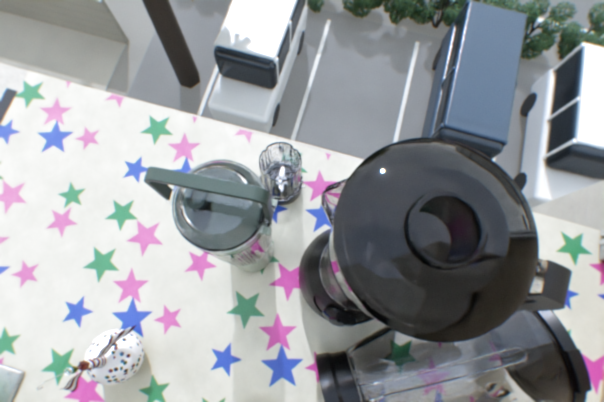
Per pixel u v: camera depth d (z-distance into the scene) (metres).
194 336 0.568
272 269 0.593
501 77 6.737
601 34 7.788
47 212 0.610
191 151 0.638
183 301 0.580
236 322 0.574
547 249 0.606
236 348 0.565
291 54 7.608
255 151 0.640
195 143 0.642
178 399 0.547
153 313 0.575
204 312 0.577
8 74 1.135
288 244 0.603
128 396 0.547
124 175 0.627
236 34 6.611
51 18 8.455
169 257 0.596
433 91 7.749
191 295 0.582
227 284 0.587
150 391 0.549
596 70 6.533
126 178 0.626
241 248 0.319
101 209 0.613
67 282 0.584
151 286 0.585
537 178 7.010
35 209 0.611
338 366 0.460
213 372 0.556
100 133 0.644
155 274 0.589
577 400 0.387
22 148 0.636
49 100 0.658
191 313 0.576
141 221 0.609
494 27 6.987
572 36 7.764
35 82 0.666
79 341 0.564
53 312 0.573
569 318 0.581
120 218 0.609
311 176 0.630
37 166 0.629
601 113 6.336
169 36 6.729
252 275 0.591
